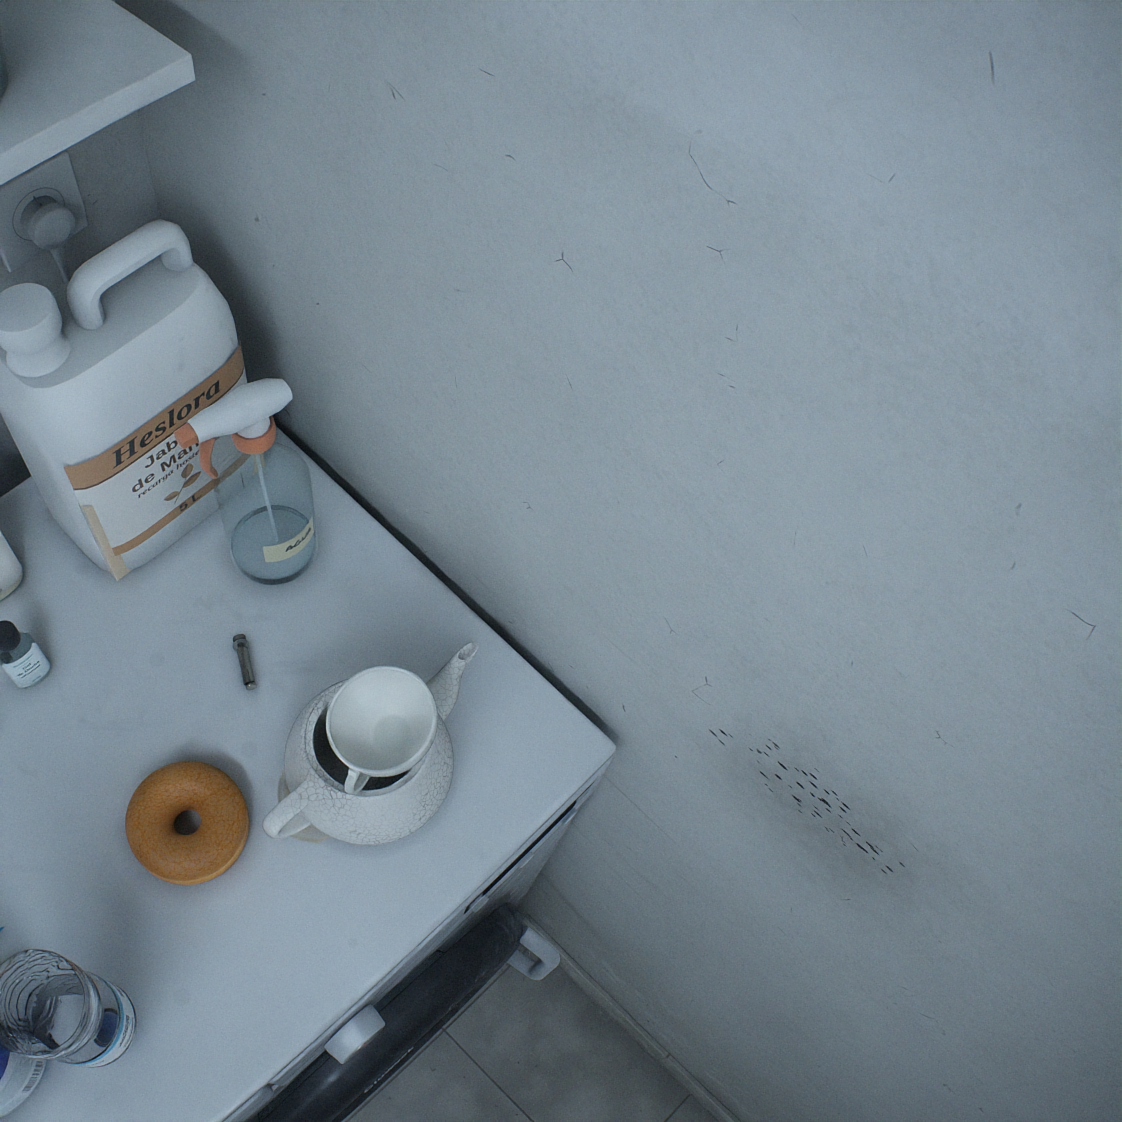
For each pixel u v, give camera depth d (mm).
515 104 504
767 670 632
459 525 858
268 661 866
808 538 530
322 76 616
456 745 830
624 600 721
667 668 731
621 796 940
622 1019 1422
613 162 478
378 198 653
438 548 921
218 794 764
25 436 763
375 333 768
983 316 370
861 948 749
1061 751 464
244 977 730
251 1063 697
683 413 551
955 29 310
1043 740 471
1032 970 582
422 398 773
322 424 955
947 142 339
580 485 675
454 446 780
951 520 443
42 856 774
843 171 383
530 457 703
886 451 452
